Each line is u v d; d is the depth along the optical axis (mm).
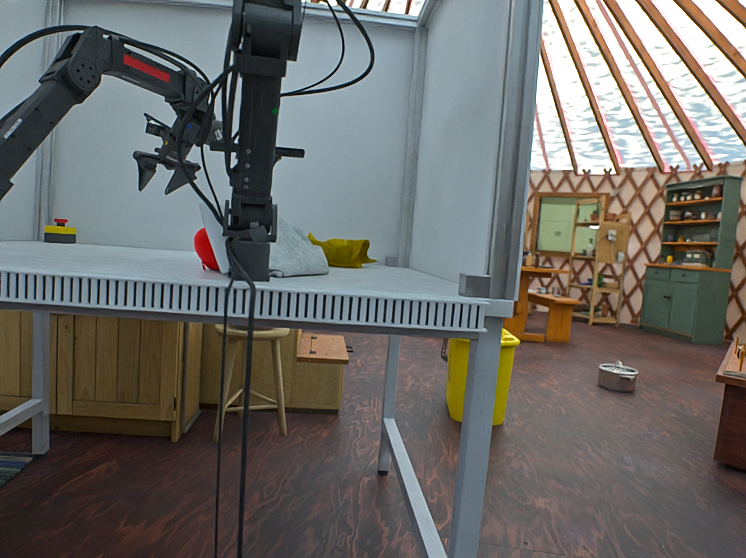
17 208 1434
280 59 598
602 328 6087
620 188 6812
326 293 665
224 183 1614
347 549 1263
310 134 1630
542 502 1587
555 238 7384
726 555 1318
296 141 1627
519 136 709
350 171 1653
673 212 6002
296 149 876
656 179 6480
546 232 7460
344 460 1803
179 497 1443
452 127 1182
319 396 2255
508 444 2075
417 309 681
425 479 1699
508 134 705
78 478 1487
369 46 726
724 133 5314
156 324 1771
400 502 1528
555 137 6637
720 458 1929
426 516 1071
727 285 5272
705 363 4223
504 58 723
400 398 2615
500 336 739
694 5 3993
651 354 4490
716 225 5516
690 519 1516
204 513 1371
